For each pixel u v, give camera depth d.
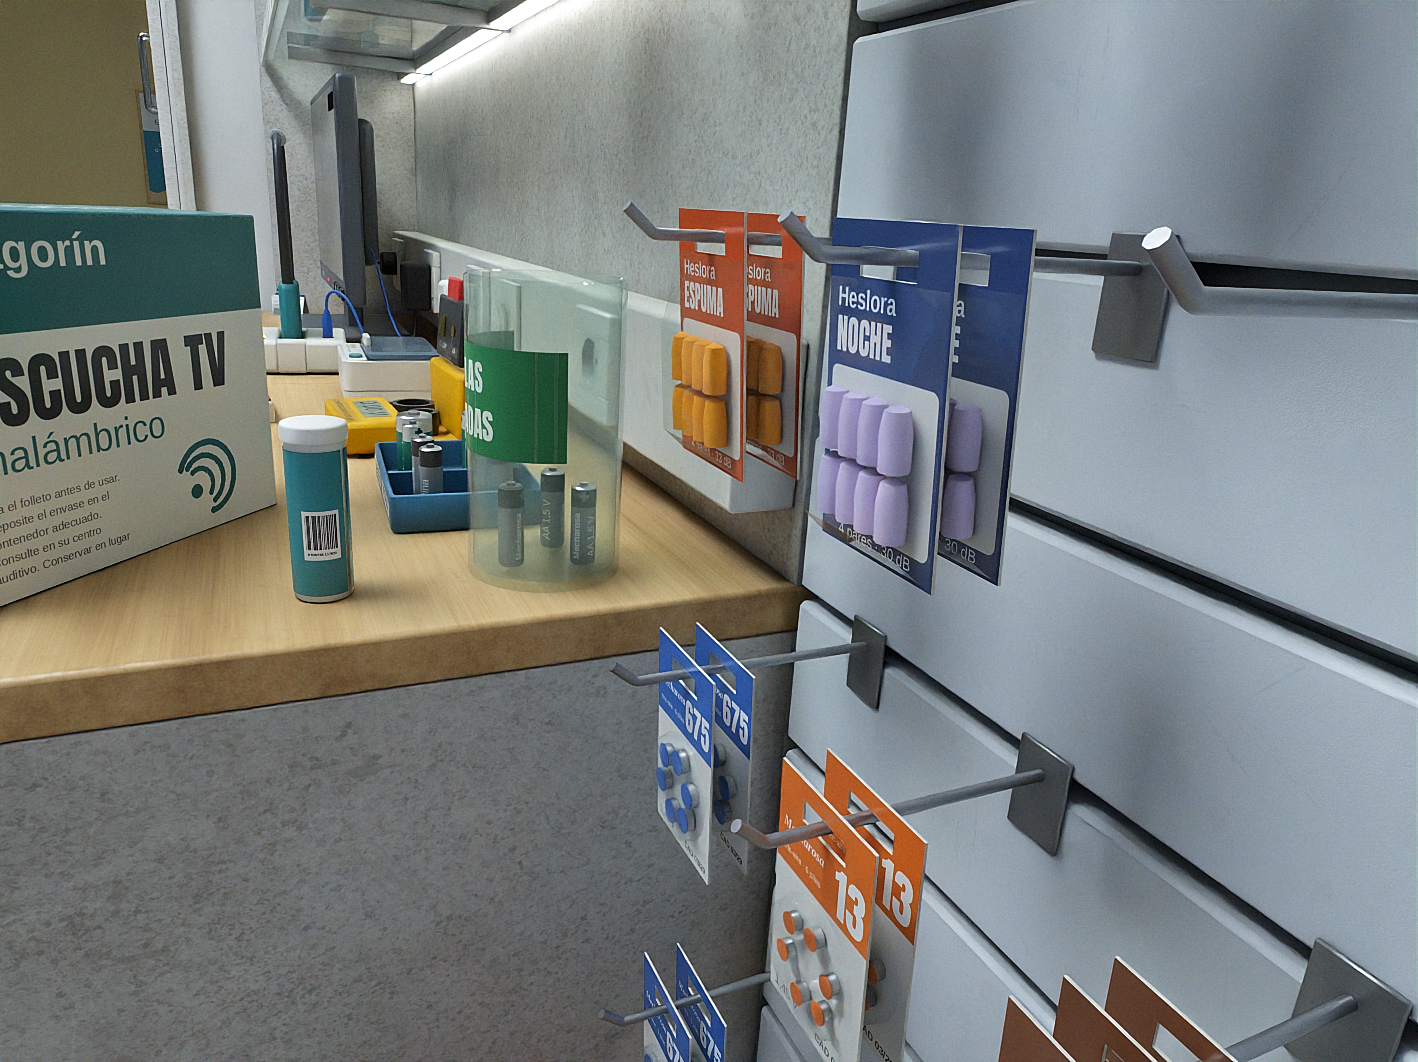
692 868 0.610
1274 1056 0.310
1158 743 0.341
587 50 0.837
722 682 0.469
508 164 1.109
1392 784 0.270
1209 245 0.308
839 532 0.320
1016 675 0.405
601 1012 0.502
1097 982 0.377
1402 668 0.281
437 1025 0.563
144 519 0.557
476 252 1.190
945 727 0.451
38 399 0.484
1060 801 0.384
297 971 0.514
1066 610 0.376
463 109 1.302
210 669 0.447
